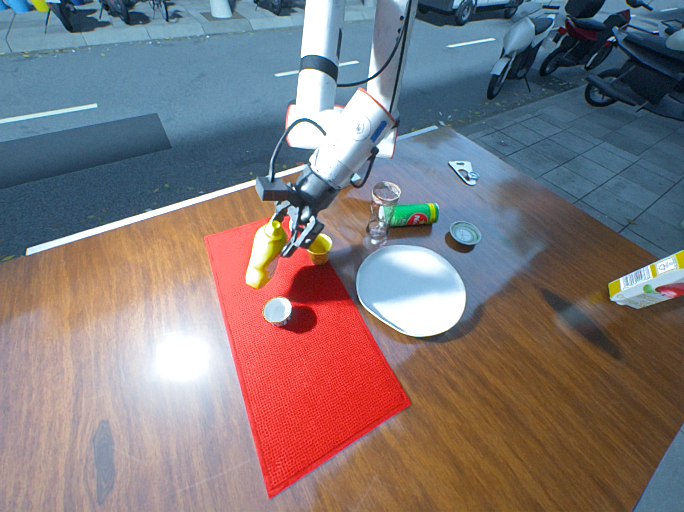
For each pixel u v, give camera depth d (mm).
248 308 614
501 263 740
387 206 599
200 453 450
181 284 646
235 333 576
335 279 675
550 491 443
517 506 430
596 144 2956
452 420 499
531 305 662
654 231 2116
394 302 639
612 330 631
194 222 774
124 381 510
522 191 950
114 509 403
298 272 682
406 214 760
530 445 481
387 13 542
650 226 2151
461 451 471
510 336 608
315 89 475
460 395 527
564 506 433
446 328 586
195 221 777
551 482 451
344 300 639
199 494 418
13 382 500
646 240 2048
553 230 833
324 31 463
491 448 476
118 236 727
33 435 453
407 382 536
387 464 454
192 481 427
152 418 476
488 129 3039
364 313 625
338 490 430
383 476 444
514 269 729
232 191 871
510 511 425
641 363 586
